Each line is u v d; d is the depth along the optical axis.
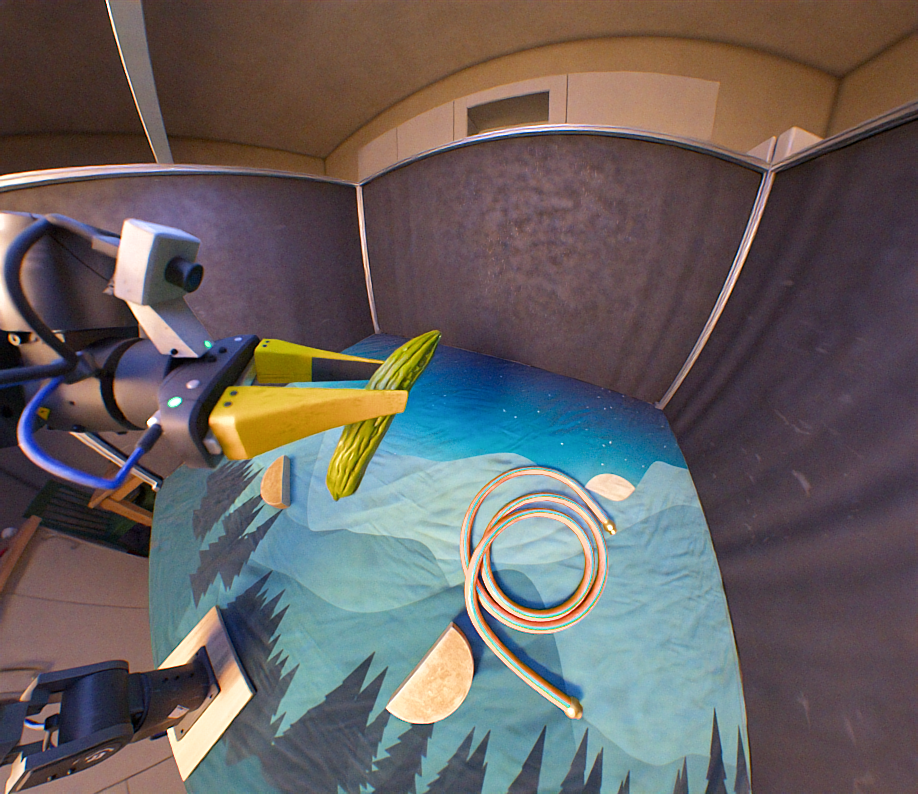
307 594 0.138
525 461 0.380
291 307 0.520
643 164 0.181
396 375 0.147
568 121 0.296
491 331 0.705
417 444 0.417
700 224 0.183
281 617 0.097
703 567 0.113
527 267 0.513
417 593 0.176
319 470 0.332
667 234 0.250
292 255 0.444
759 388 0.136
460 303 0.693
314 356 0.123
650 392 0.497
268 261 0.377
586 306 0.488
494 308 0.647
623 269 0.371
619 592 0.142
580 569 0.189
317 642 0.088
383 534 0.249
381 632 0.122
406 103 0.518
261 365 0.095
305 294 0.557
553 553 0.221
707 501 0.193
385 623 0.133
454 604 0.166
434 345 0.176
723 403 0.224
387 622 0.135
